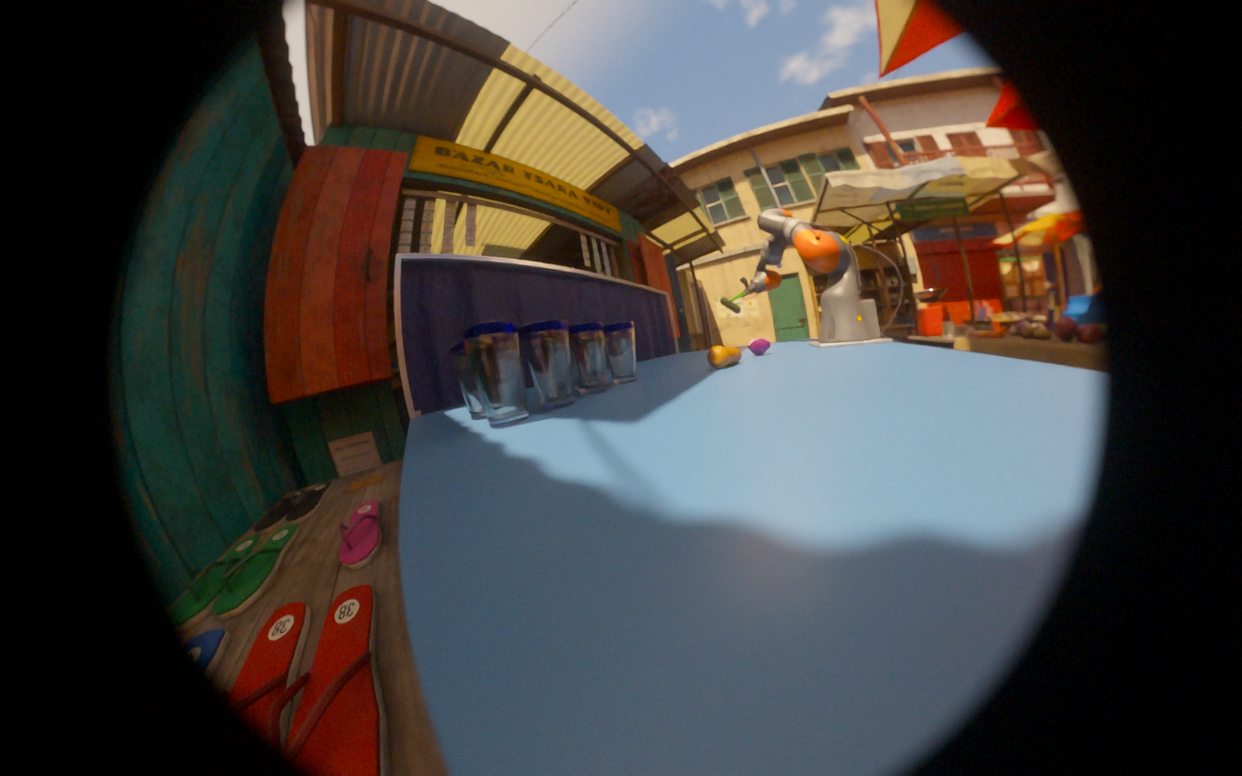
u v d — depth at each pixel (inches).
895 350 10.24
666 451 5.98
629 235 82.31
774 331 154.49
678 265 151.01
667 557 2.48
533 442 8.51
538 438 8.94
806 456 3.71
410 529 3.07
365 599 3.29
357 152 10.77
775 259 35.95
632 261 79.62
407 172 22.62
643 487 4.46
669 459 5.48
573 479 5.27
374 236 17.90
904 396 3.79
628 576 2.27
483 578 2.21
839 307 20.10
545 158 45.26
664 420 8.69
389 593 4.45
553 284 39.84
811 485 2.83
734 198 145.42
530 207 48.79
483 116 25.14
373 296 19.44
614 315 52.16
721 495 3.55
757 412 7.19
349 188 12.36
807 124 65.01
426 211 30.75
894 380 5.26
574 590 2.10
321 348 14.03
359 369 18.44
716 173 142.98
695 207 84.10
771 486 3.29
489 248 82.37
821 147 72.04
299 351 11.49
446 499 4.45
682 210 86.16
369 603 3.22
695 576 2.03
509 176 40.80
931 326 16.74
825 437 4.06
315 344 13.31
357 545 6.11
